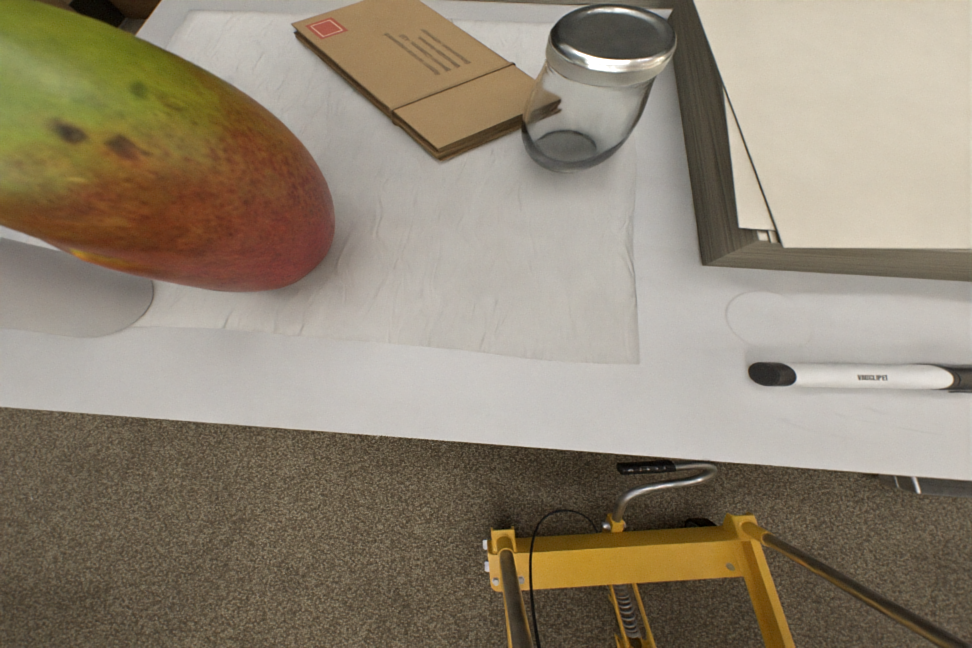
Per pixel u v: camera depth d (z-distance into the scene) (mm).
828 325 167
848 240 139
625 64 127
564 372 159
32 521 575
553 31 134
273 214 100
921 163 153
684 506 579
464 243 184
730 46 183
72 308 142
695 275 177
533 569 462
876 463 144
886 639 515
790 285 175
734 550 468
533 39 246
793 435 149
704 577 458
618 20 136
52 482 597
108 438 623
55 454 613
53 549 561
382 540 563
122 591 540
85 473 602
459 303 171
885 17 191
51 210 65
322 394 156
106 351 164
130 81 65
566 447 147
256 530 569
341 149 209
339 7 262
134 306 163
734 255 162
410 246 183
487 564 511
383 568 549
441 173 202
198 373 160
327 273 177
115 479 598
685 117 212
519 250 182
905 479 534
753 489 588
